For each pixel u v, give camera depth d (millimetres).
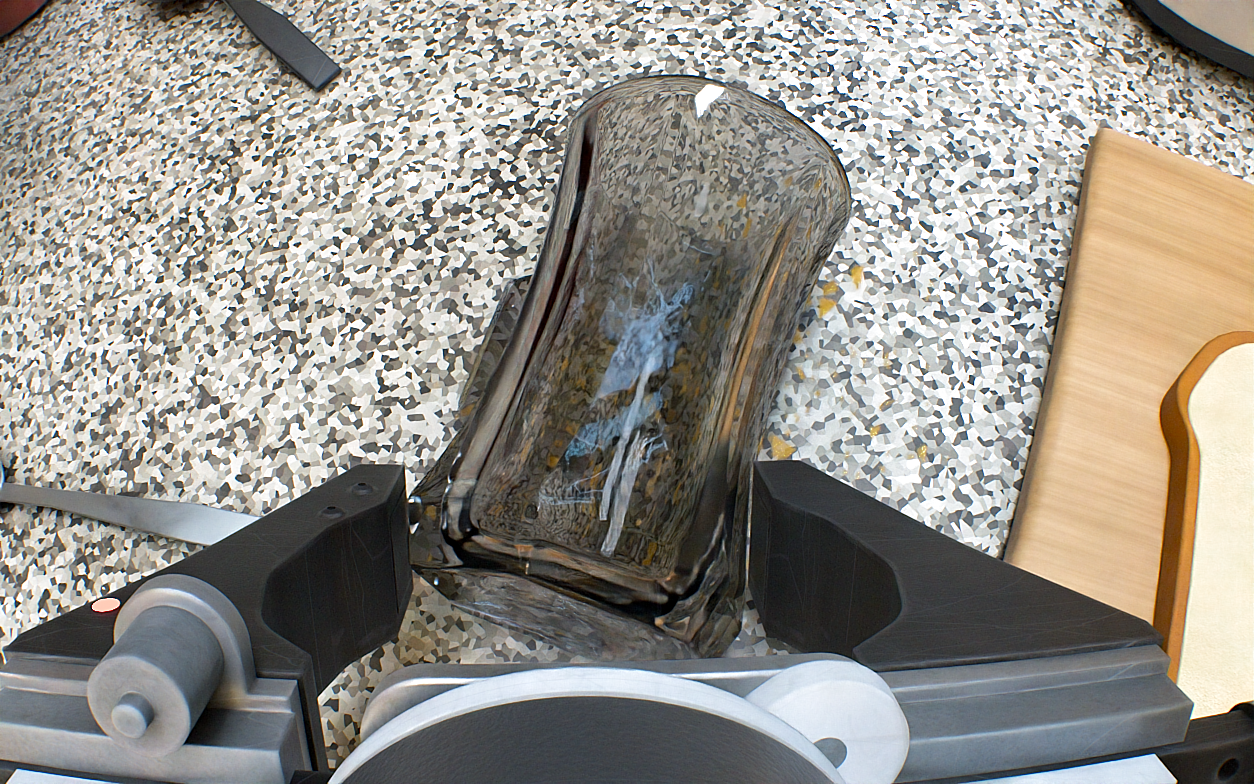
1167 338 216
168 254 271
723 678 89
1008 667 111
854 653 116
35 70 318
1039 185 256
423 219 267
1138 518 199
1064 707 105
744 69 280
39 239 281
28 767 97
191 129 292
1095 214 232
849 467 227
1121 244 228
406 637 219
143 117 298
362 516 160
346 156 279
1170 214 231
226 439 244
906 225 253
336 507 158
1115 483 203
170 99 300
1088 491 203
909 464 226
